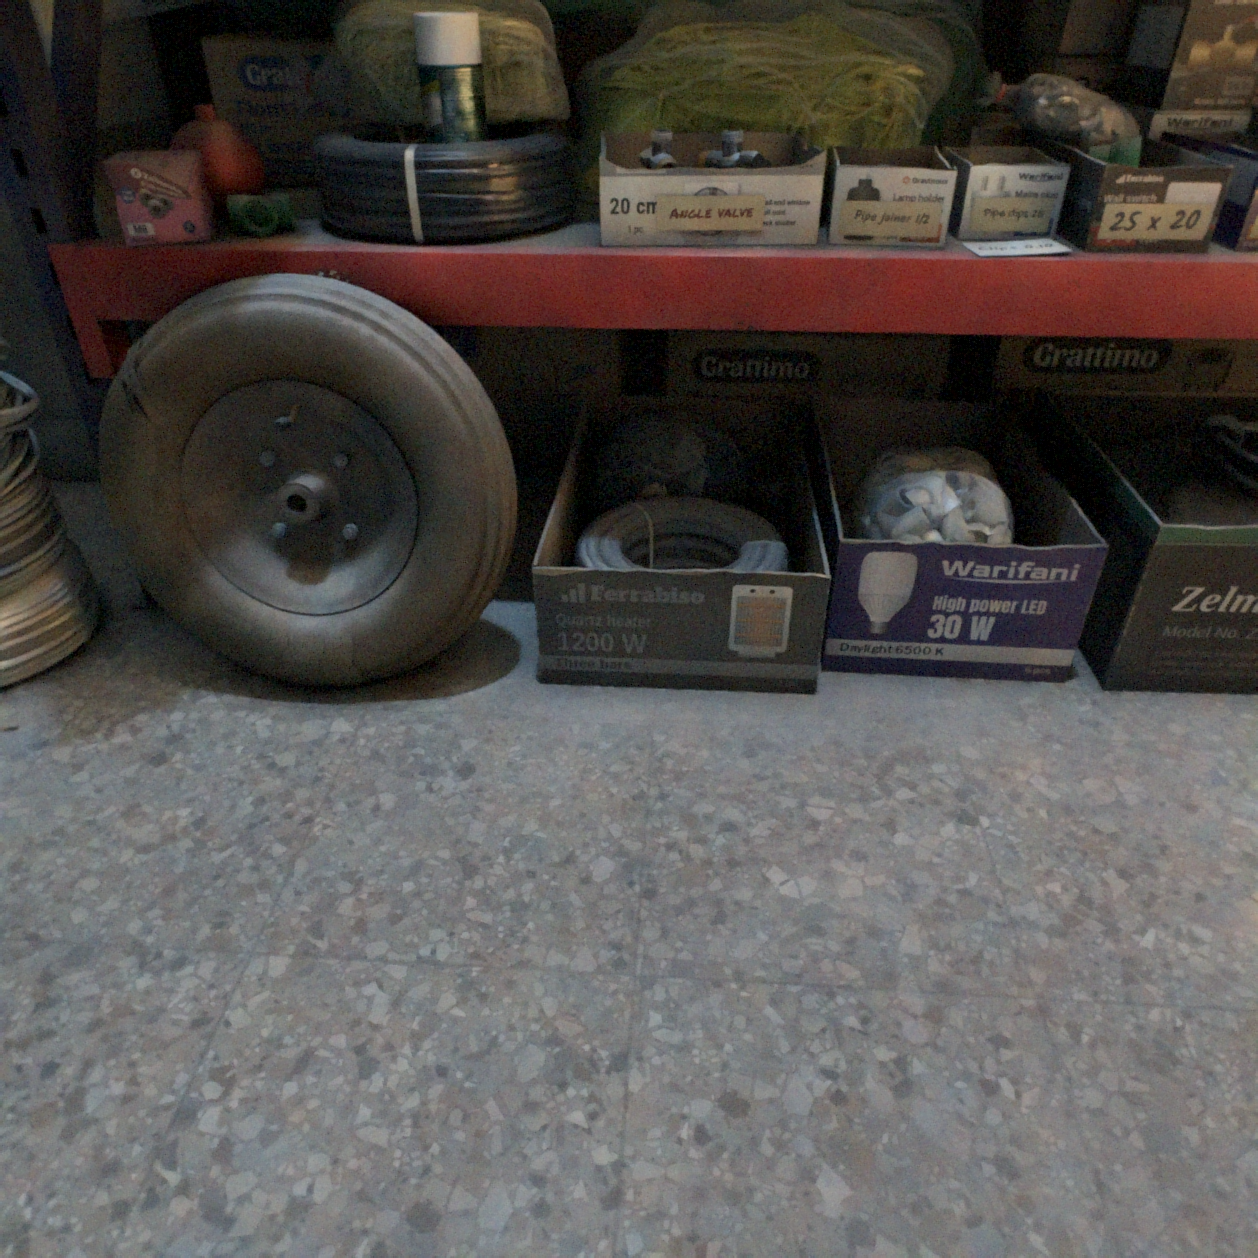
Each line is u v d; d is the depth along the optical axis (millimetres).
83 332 949
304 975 716
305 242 916
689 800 869
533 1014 688
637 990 704
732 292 883
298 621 951
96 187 1211
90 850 821
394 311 859
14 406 962
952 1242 562
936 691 1003
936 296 872
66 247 903
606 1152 606
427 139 921
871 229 882
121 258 905
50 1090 642
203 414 881
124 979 714
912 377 1349
